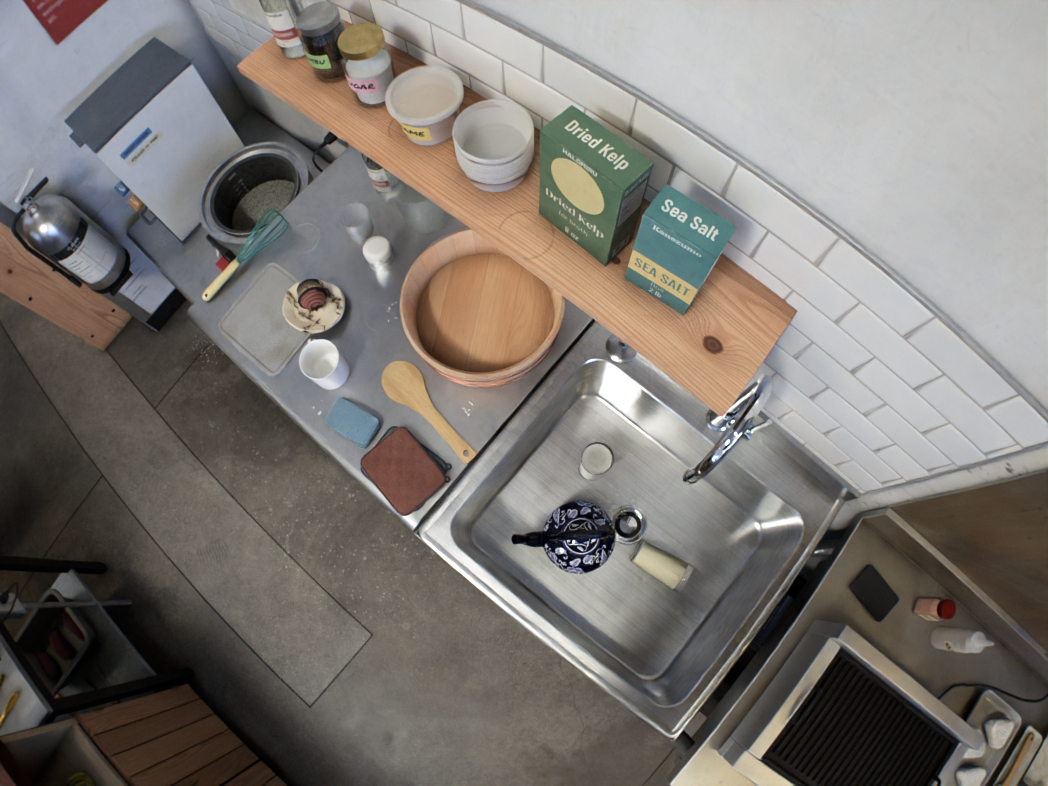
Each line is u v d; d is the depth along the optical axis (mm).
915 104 451
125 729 1355
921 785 925
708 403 810
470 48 843
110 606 1979
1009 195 444
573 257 857
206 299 1303
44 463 2124
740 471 1228
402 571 2029
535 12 695
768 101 578
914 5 375
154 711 1537
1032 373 574
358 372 1267
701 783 1046
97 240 1555
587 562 1256
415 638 1970
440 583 2018
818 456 1146
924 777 929
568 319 1293
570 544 1236
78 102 1345
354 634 1972
